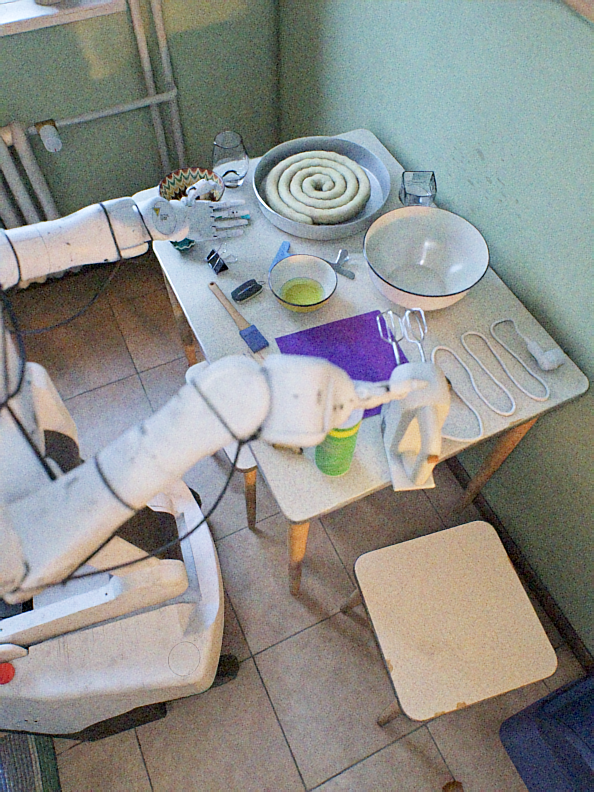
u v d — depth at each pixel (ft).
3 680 3.793
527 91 3.384
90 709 4.037
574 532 4.538
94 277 7.366
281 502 3.234
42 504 2.112
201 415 2.054
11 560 1.857
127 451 2.111
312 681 4.992
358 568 4.031
